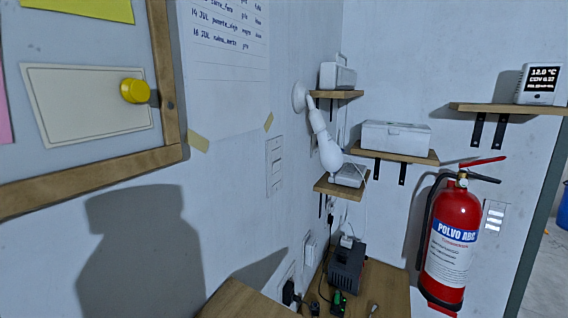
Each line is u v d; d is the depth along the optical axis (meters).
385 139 0.795
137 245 0.253
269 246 0.553
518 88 0.653
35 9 0.158
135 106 0.222
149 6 0.220
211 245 0.364
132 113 0.221
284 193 0.597
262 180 0.487
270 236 0.552
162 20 0.232
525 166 0.738
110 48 0.199
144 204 0.255
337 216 1.123
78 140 0.186
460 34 0.748
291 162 0.615
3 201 0.151
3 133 0.151
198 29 0.291
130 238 0.245
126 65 0.212
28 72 0.158
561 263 2.250
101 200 0.216
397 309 0.815
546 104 0.625
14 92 0.154
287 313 0.341
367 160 0.990
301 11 0.564
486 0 0.703
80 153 0.189
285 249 0.647
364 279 0.941
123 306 0.248
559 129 0.685
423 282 0.848
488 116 0.756
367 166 0.996
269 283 0.577
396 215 0.976
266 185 0.500
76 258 0.205
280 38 0.486
